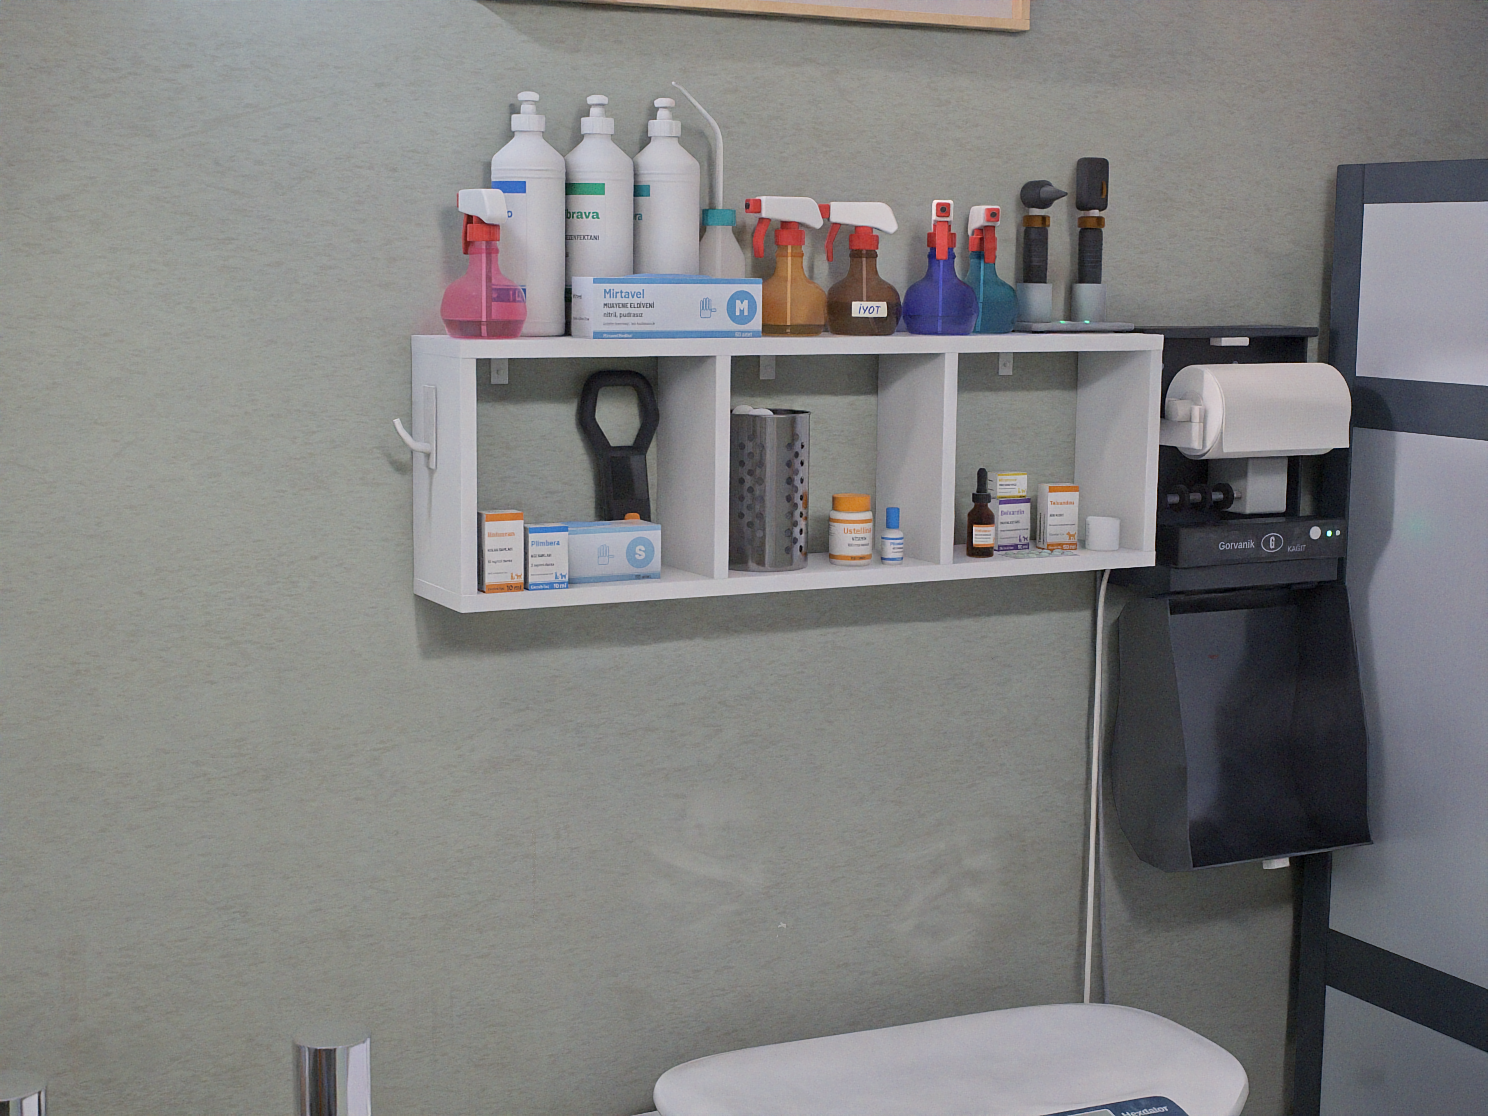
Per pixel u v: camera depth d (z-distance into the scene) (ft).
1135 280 9.191
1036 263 8.726
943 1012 9.204
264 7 7.387
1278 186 9.479
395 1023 8.066
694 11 8.114
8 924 7.373
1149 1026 8.635
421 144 7.697
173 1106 7.716
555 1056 8.387
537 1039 8.342
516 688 8.122
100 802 7.465
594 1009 8.439
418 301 7.763
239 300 7.471
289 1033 7.881
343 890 7.908
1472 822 8.917
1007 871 9.266
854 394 8.632
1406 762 9.220
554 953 8.330
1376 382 9.239
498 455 7.975
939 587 8.930
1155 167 9.166
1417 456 9.072
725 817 8.601
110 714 7.443
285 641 7.694
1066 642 9.259
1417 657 9.133
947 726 9.033
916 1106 8.057
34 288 7.157
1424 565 9.071
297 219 7.528
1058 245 8.990
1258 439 8.843
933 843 9.073
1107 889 9.526
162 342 7.369
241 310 7.478
